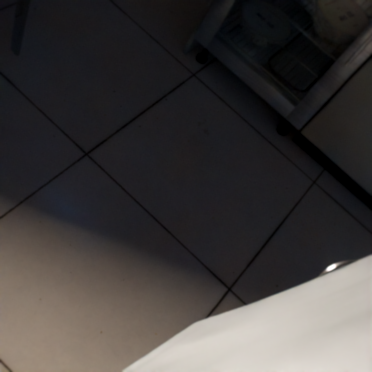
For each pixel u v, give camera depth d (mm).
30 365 1124
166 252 1381
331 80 1490
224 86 1789
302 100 1581
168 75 1721
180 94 1696
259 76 1627
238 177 1602
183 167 1547
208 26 1640
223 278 1401
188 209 1476
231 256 1446
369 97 1447
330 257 1568
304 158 1746
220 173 1585
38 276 1228
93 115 1528
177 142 1588
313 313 73
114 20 1764
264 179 1635
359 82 1441
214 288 1376
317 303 83
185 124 1637
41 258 1253
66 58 1603
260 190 1606
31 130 1427
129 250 1346
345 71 1450
